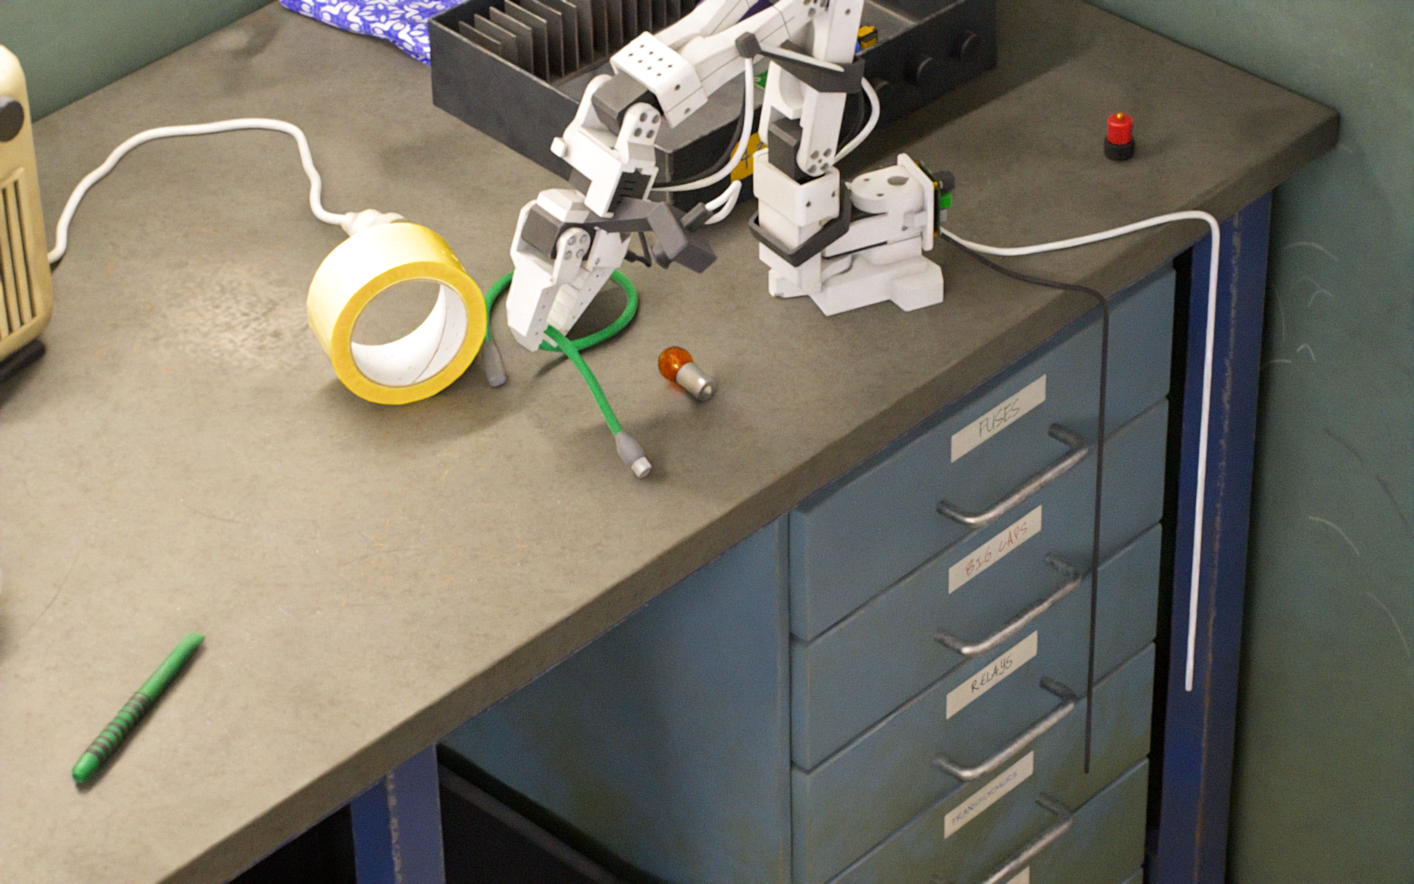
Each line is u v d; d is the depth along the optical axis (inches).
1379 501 122.68
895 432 106.60
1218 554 124.28
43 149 116.43
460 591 100.08
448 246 106.06
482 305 105.62
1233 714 128.99
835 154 107.85
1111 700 125.95
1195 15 119.28
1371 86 115.77
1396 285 118.41
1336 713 128.02
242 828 93.42
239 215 113.54
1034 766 124.08
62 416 106.16
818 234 107.00
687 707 116.67
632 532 101.82
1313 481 124.25
